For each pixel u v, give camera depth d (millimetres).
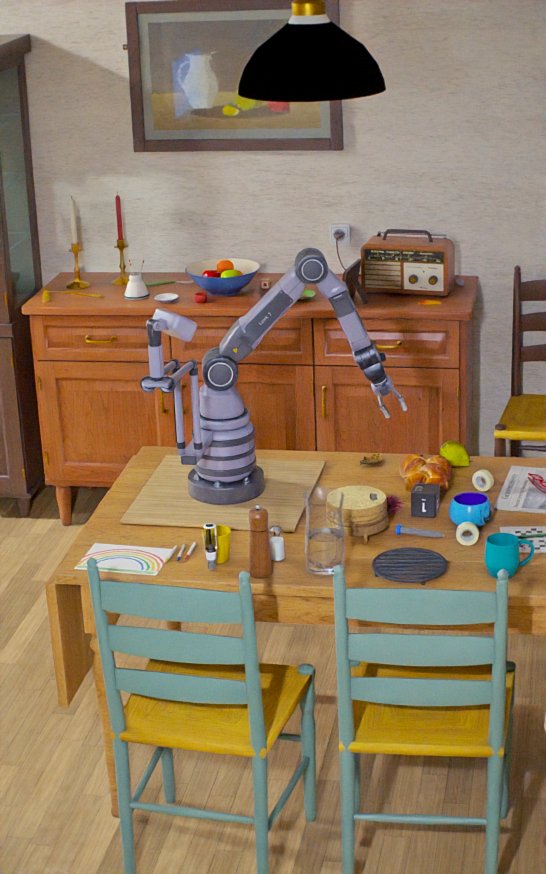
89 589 3817
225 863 3875
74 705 4638
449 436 5386
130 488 4244
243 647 3433
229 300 5446
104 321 5471
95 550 3880
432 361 5297
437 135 5478
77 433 5655
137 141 5670
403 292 5394
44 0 5557
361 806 4084
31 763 4345
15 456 5818
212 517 4016
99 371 5546
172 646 3459
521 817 3994
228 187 5696
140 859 3904
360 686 3480
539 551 3754
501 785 3546
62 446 5690
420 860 3847
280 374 5420
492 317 5690
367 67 3526
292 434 5502
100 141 5721
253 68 3547
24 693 4714
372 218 5638
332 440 5475
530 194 5492
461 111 5429
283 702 3739
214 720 3678
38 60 5647
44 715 4589
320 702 4597
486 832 3590
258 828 3624
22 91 5641
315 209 5666
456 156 5493
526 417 5468
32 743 4444
